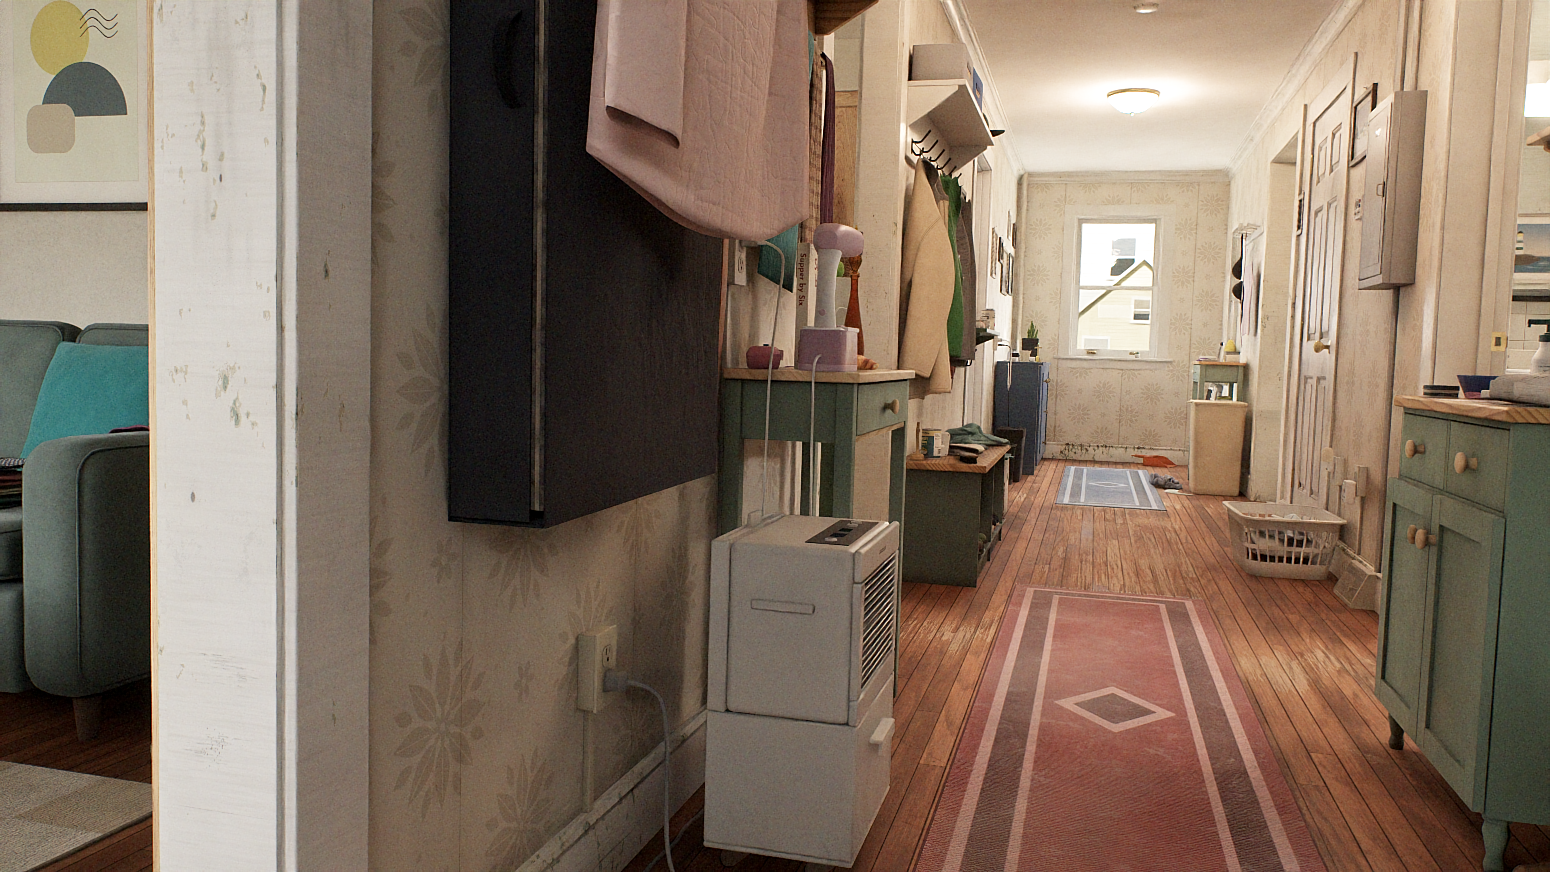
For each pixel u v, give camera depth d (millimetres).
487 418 1251
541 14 1200
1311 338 5551
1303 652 3364
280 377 1029
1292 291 5977
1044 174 9658
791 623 1747
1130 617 3732
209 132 1028
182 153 1037
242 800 1061
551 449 1247
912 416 4663
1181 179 9413
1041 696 2824
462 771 1369
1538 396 1878
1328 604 4062
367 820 1159
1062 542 5272
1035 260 9773
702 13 1308
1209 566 4758
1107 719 2658
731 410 2204
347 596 1111
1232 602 4046
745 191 1483
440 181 1265
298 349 1026
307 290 1033
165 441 1061
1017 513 6221
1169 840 1993
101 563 2288
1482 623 1890
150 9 1395
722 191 1407
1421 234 3683
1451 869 1924
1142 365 9577
